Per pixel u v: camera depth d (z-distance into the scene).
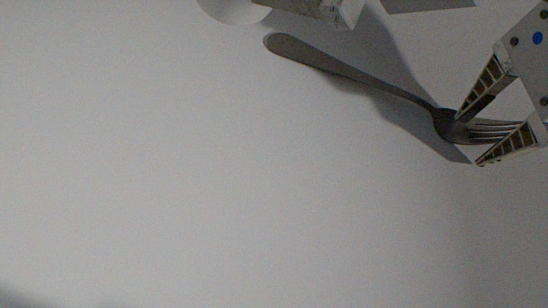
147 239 0.870
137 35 0.947
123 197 0.885
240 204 0.880
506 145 0.858
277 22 0.950
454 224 0.870
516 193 0.879
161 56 0.938
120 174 0.893
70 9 0.960
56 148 0.904
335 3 0.570
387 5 0.583
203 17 0.953
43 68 0.936
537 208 0.874
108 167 0.896
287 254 0.862
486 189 0.881
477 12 0.950
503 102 0.913
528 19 0.815
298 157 0.896
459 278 0.851
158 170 0.894
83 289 0.854
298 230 0.870
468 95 0.881
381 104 0.915
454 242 0.863
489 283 0.849
